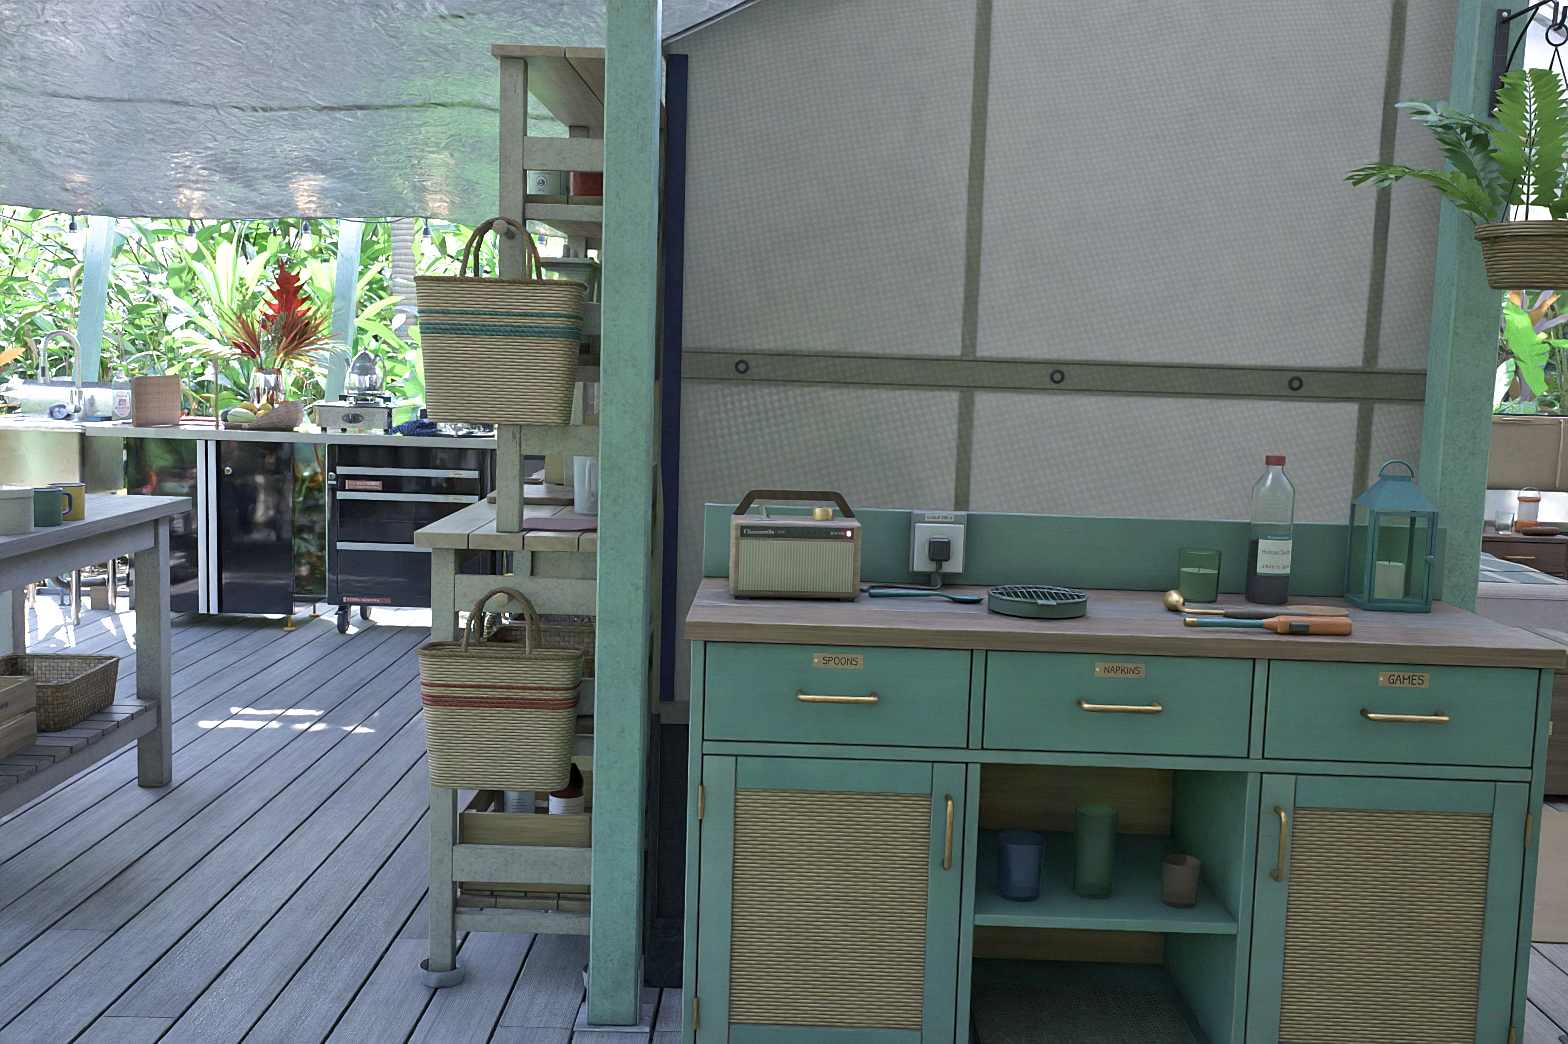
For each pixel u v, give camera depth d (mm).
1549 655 2261
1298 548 2682
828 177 2872
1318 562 2685
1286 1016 2343
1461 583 2760
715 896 2320
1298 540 2681
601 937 2823
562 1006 2931
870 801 2309
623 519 2735
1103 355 2904
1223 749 2290
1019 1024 2481
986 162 2867
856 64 2849
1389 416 2918
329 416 6540
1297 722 2285
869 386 2907
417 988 2994
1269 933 2322
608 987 2834
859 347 2903
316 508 6765
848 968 2338
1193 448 2928
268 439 6324
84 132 6229
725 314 2899
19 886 3483
